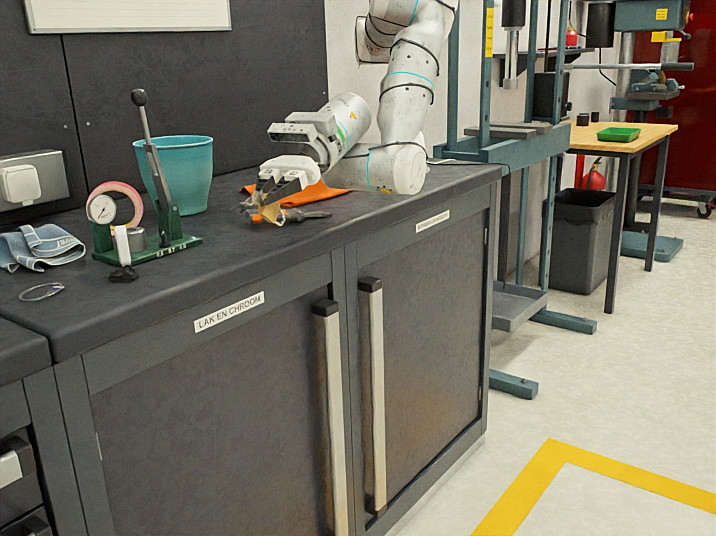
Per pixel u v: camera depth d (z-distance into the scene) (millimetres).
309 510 1546
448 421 2077
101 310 996
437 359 1938
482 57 2312
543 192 4184
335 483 1543
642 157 4954
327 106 1313
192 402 1186
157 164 1240
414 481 1952
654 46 4690
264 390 1339
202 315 1153
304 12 2145
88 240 1357
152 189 1488
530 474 2159
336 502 1561
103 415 1039
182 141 1600
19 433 931
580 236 3515
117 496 1089
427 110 1355
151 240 1300
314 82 2244
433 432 2005
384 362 1698
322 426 1527
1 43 1422
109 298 1042
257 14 1986
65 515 1002
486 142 2436
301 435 1468
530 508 2005
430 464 2026
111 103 1655
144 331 1059
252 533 1391
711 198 4949
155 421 1125
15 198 1415
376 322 1557
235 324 1222
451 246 1880
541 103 3025
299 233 1357
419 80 1334
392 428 1795
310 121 1227
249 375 1295
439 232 1808
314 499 1554
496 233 3720
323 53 2254
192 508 1234
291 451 1449
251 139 2058
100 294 1060
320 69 2257
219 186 1824
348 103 1322
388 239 1588
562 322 3202
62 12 1500
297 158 1204
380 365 1606
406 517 1948
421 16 1385
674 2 3730
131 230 1245
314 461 1526
